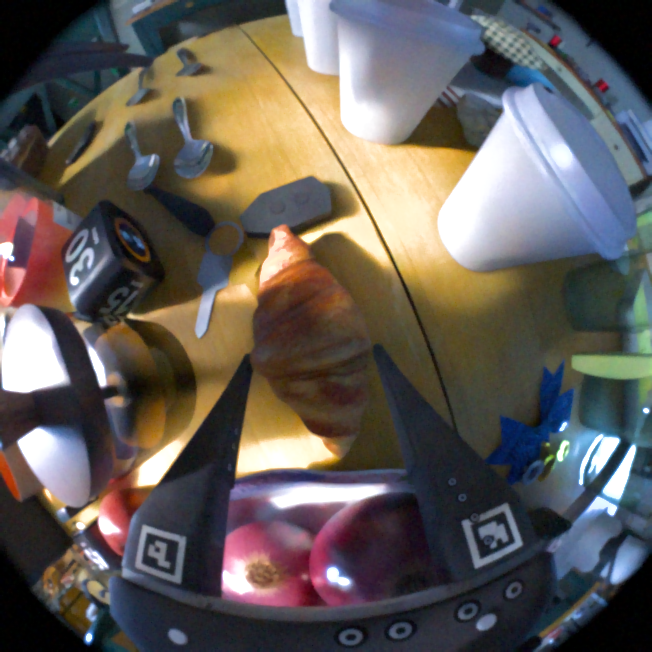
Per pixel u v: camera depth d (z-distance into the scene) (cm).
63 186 15.8
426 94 10.7
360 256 16.8
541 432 16.0
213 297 16.1
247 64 17.3
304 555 10.5
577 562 16.2
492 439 16.7
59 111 44.1
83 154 16.0
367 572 6.8
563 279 17.7
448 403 16.9
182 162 16.1
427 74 8.7
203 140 16.1
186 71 16.8
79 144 15.0
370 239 16.9
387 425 16.4
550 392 16.9
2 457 7.6
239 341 16.2
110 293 11.5
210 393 16.0
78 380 5.8
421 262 17.0
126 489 13.4
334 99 17.4
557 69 37.6
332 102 17.3
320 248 16.7
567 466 17.1
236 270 16.2
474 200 11.3
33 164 12.5
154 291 16.1
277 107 17.1
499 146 7.6
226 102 16.9
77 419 5.4
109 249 10.1
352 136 17.2
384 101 12.0
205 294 16.0
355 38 7.4
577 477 17.1
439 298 16.9
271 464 16.0
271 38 17.7
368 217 16.9
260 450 16.0
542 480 16.4
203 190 16.5
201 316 16.0
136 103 15.7
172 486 7.1
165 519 5.8
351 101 13.4
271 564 9.5
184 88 16.9
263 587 8.3
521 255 10.9
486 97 18.4
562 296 17.6
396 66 8.5
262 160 16.8
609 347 18.0
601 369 13.3
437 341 16.8
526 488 16.7
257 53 17.5
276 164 16.8
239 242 16.3
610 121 30.9
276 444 16.1
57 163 15.8
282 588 8.4
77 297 10.0
